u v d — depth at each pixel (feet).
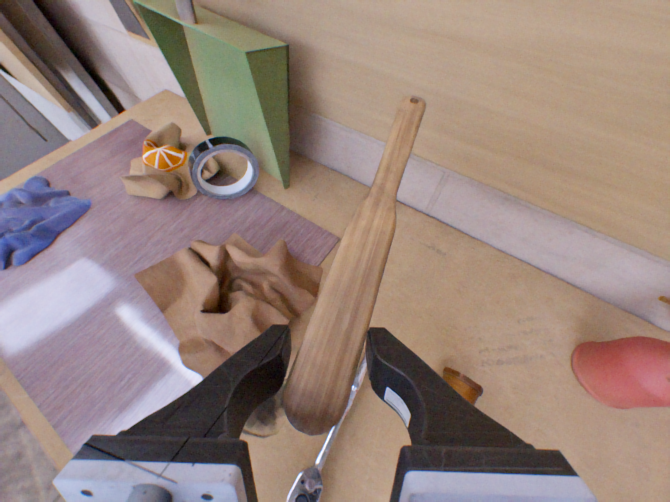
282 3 1.070
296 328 1.231
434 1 0.794
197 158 1.305
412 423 0.325
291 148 1.878
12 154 2.813
